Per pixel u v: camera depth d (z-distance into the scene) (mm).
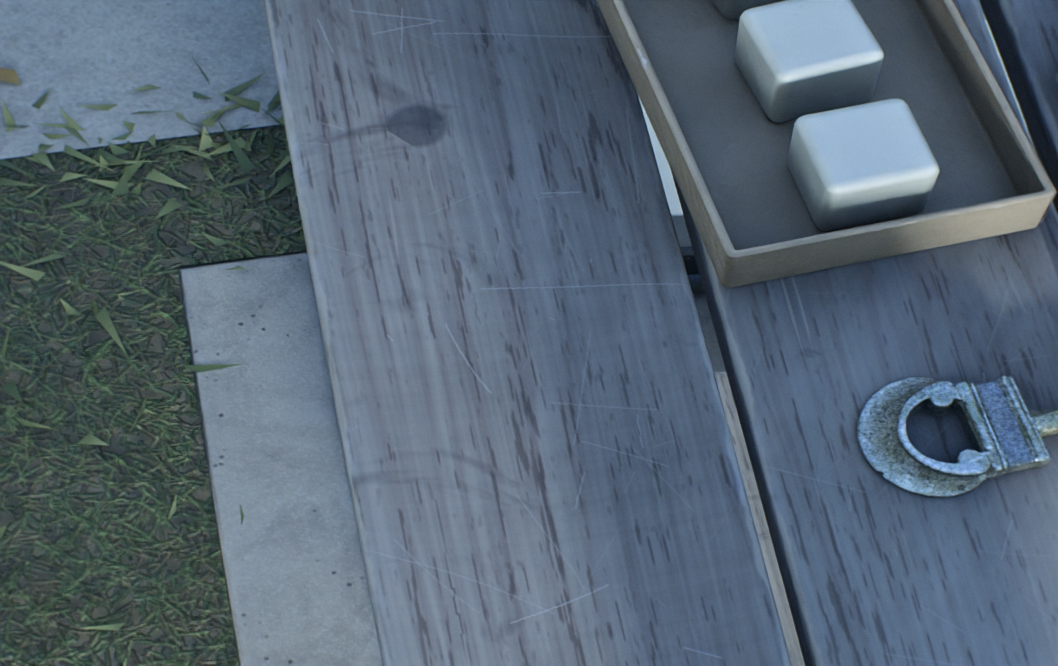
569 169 527
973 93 526
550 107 535
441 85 539
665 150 524
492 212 522
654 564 481
